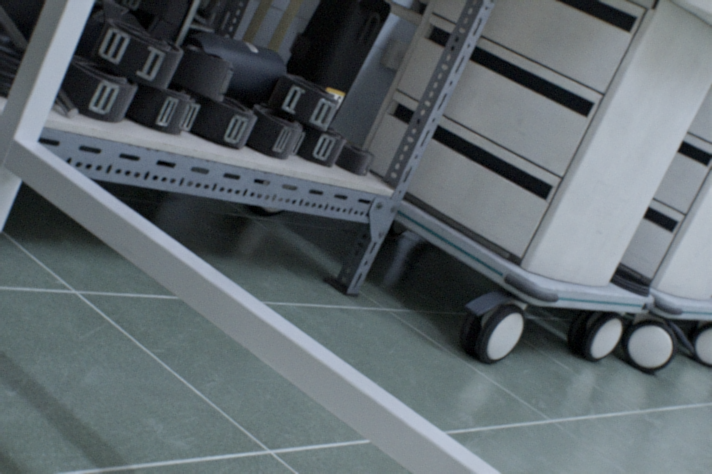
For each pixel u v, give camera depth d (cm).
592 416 225.9
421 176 240.3
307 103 204.0
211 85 183.0
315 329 199.5
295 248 246.0
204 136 189.0
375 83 318.4
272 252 234.3
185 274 123.5
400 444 107.9
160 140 173.8
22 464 116.2
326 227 277.5
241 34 272.0
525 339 260.5
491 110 232.5
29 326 148.1
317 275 233.1
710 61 236.4
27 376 134.8
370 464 155.2
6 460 115.5
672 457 223.4
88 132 161.4
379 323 220.4
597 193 228.4
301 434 154.3
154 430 136.2
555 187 225.3
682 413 260.8
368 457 157.1
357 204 217.1
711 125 275.8
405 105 245.0
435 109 221.1
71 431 127.0
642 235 282.5
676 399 271.1
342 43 220.0
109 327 159.6
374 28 221.9
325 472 146.4
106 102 167.1
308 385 113.9
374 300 234.5
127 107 171.9
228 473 134.3
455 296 269.8
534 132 227.4
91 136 162.1
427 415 183.6
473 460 106.1
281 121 199.7
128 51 170.1
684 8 219.8
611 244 242.1
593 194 227.9
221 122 188.3
